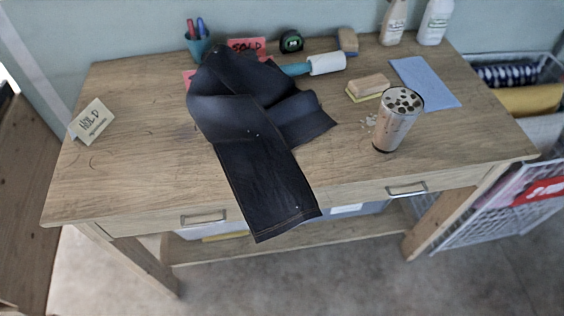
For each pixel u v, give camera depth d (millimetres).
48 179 1126
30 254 958
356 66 939
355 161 722
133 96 868
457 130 779
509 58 1250
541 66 1306
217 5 904
